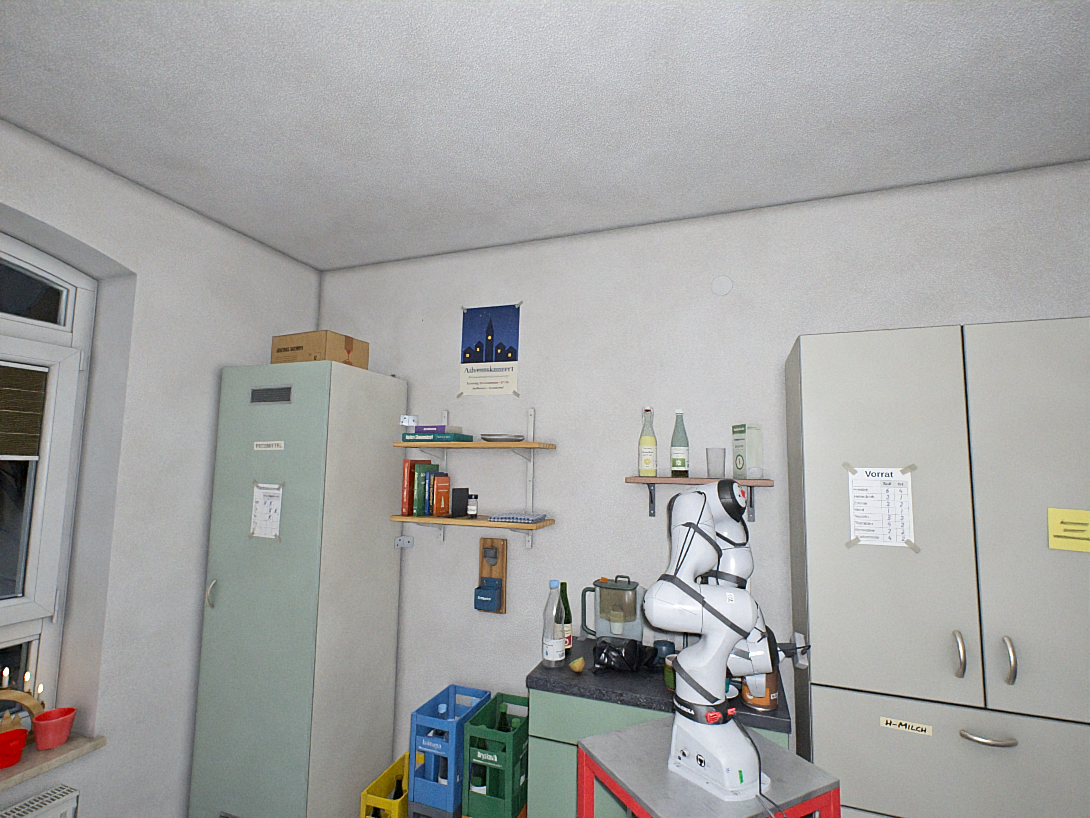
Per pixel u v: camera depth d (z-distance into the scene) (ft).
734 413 6.584
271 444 6.856
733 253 6.776
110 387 6.329
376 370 8.593
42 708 5.829
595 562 7.020
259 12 3.908
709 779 3.554
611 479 7.052
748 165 5.776
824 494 4.832
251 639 6.661
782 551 6.245
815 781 3.607
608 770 3.729
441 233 7.603
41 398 6.026
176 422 6.770
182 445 6.838
